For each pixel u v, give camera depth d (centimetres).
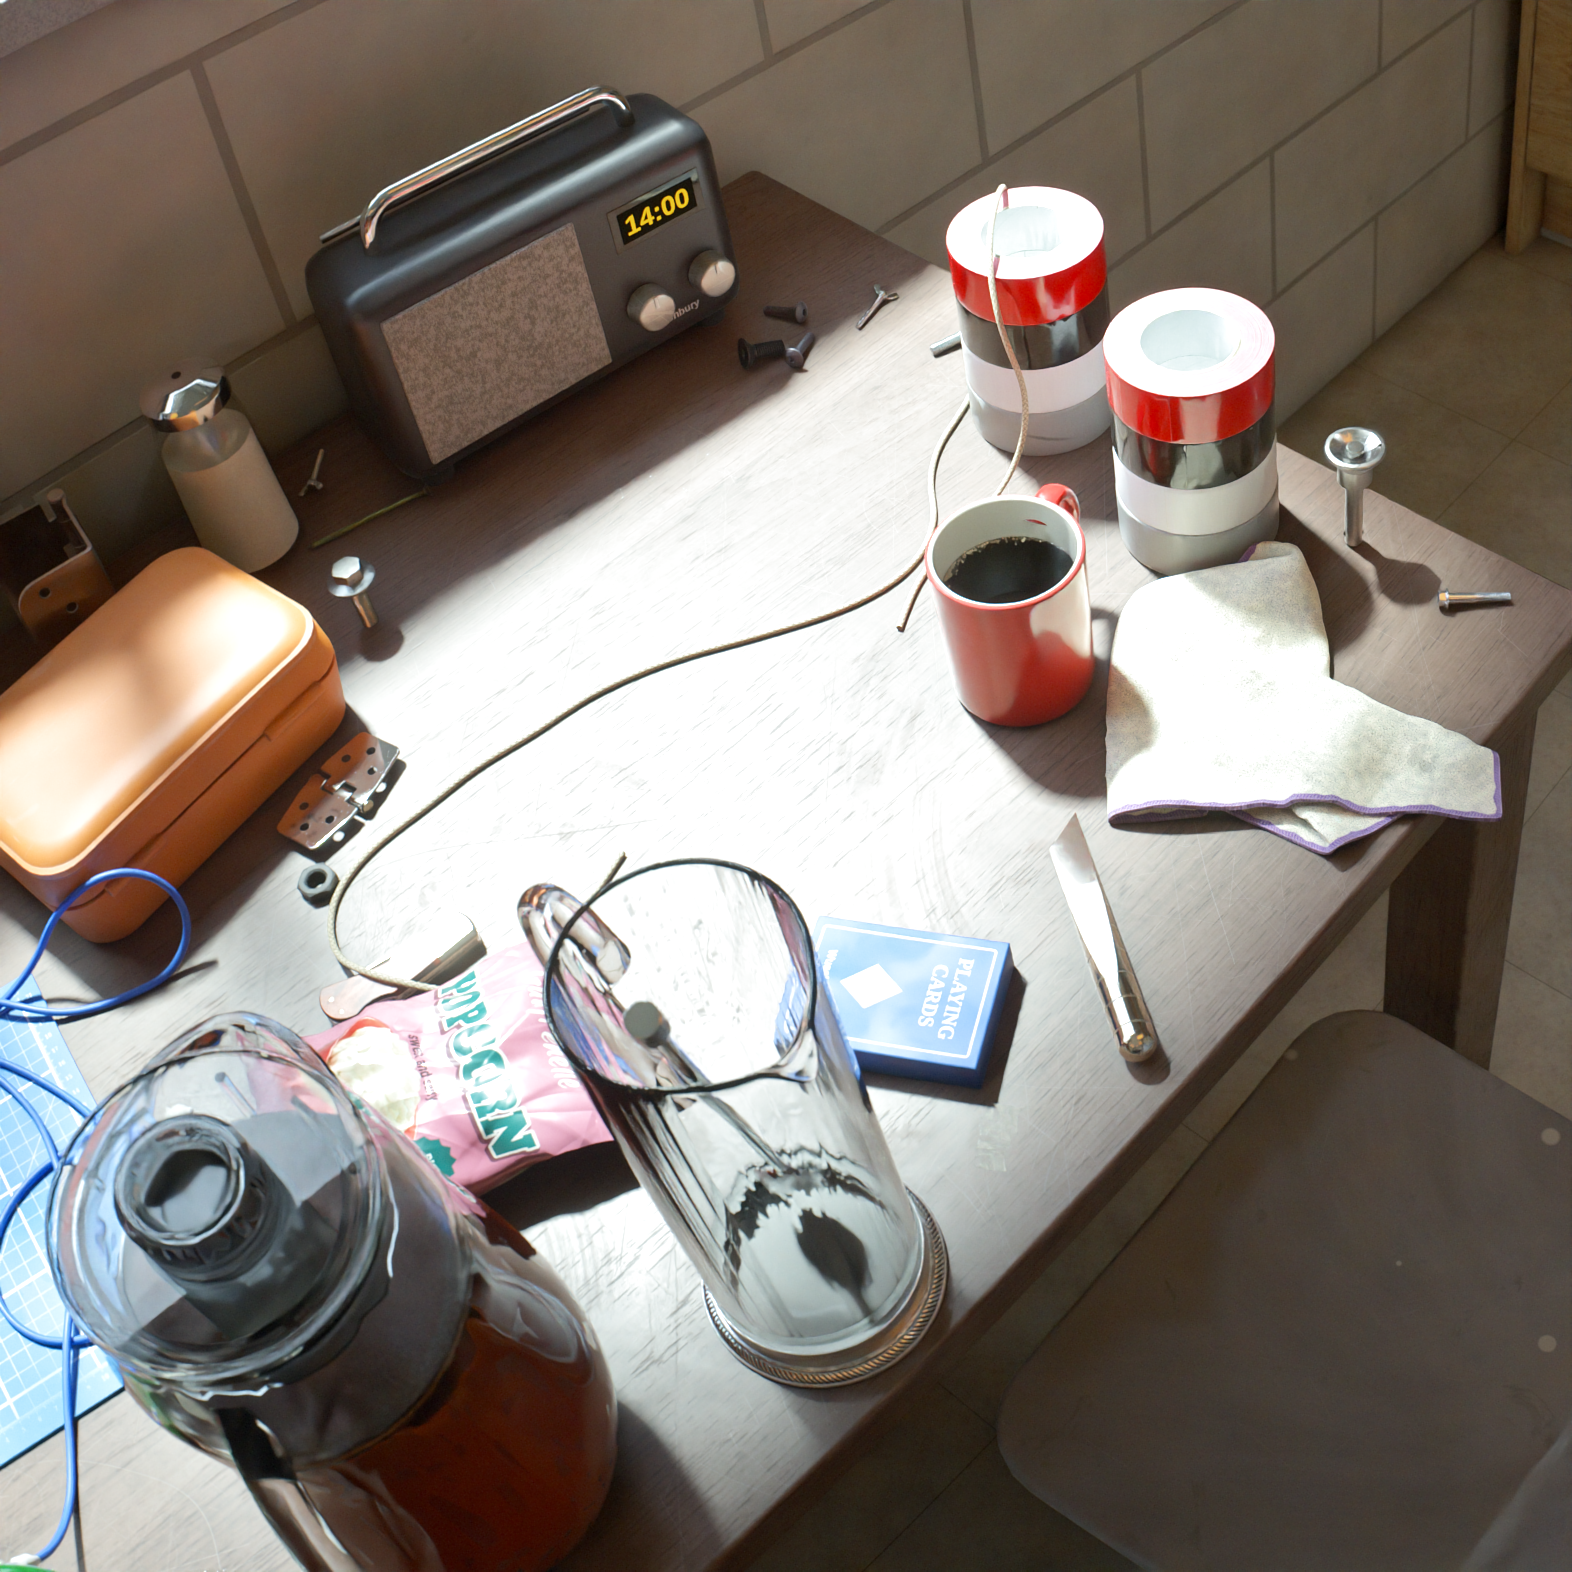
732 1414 62.1
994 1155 72.4
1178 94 180.1
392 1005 73.1
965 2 150.6
